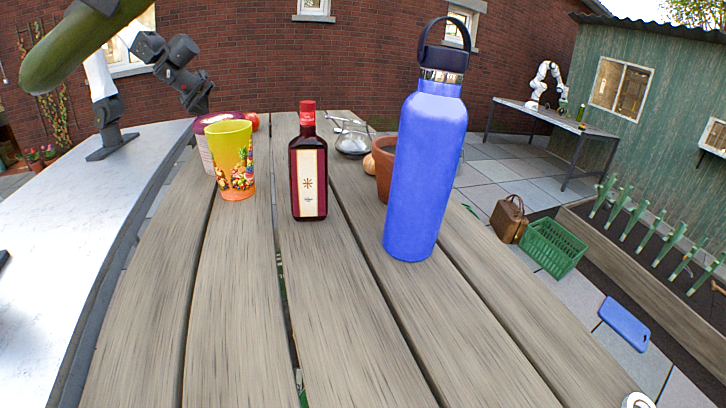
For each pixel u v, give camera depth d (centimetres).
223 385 16.8
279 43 266.0
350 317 24.9
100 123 47.0
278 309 24.8
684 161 173.2
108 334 17.2
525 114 451.3
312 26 267.4
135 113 240.3
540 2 328.4
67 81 180.6
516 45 362.8
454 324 24.4
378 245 35.0
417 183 26.6
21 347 10.5
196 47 48.4
